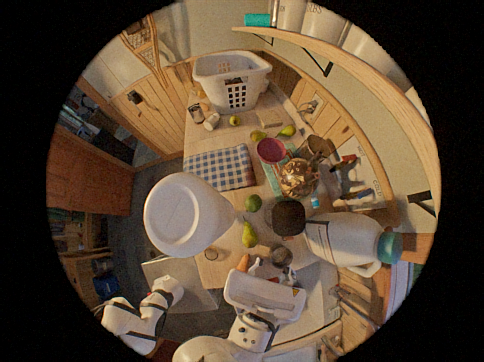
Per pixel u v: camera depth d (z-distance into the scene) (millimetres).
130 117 683
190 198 112
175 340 694
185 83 635
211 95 414
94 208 734
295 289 175
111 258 1083
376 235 124
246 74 314
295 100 471
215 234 111
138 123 788
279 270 337
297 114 473
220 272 341
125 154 1453
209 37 356
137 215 1330
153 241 96
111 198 1024
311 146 321
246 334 100
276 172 440
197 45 389
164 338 680
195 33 307
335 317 260
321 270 384
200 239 98
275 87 558
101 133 906
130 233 1244
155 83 531
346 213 222
